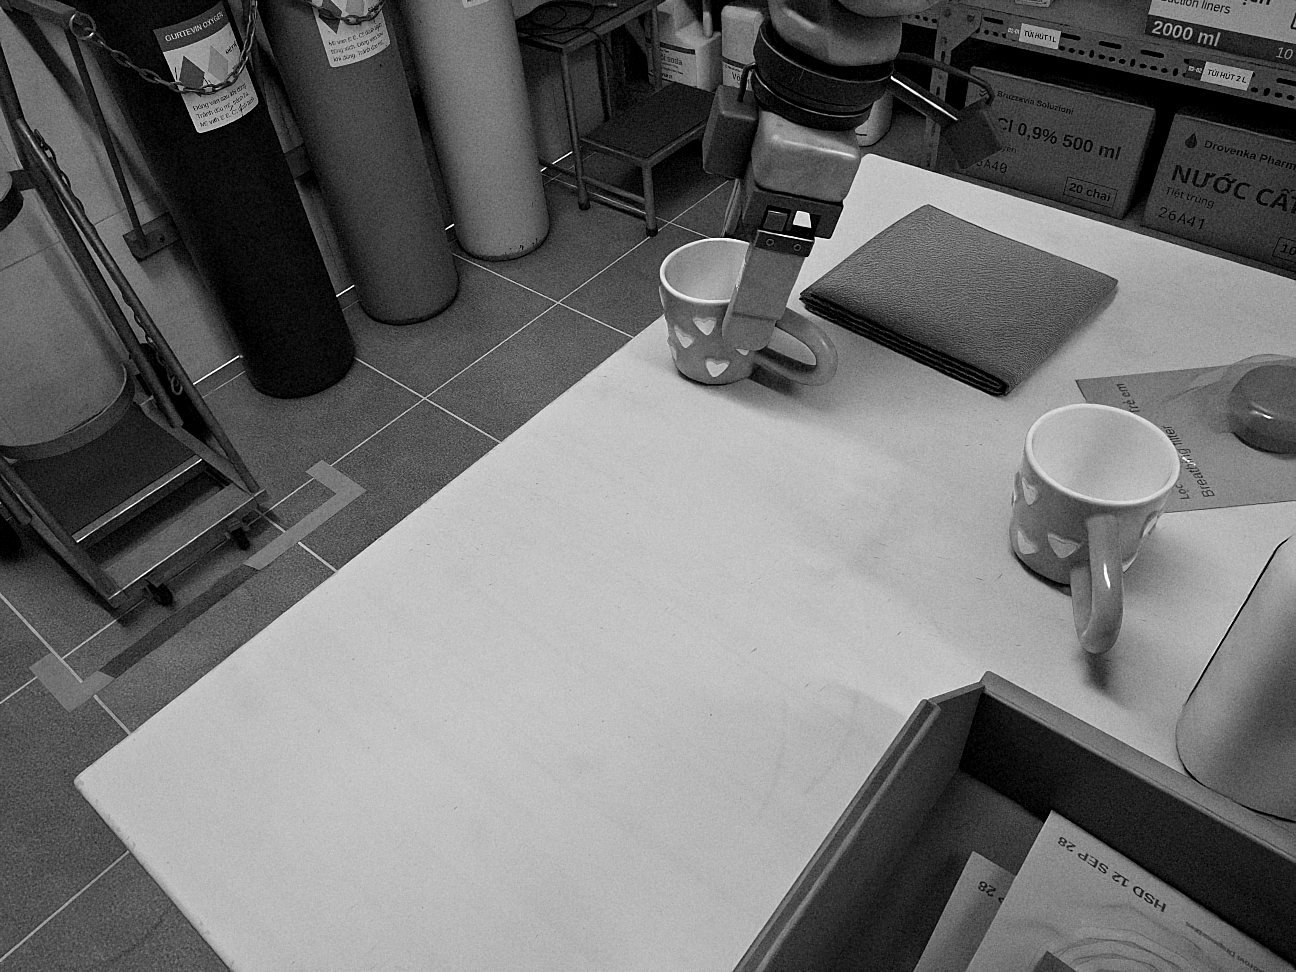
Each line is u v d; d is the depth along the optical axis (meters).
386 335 2.194
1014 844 0.401
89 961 1.291
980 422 0.578
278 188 1.788
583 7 2.330
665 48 2.532
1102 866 0.382
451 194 2.270
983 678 0.386
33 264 1.773
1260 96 1.699
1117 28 1.808
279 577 1.726
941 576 0.502
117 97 1.620
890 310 0.634
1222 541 0.505
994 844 0.402
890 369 0.616
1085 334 0.626
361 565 0.536
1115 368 0.602
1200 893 0.371
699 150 2.672
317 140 1.902
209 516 1.712
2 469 1.467
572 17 2.292
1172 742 0.431
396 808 0.436
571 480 0.569
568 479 0.570
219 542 1.794
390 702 0.474
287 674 0.490
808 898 0.273
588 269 2.316
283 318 1.918
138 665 1.616
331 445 1.954
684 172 2.596
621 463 0.576
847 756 0.438
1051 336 0.609
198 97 1.606
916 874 0.396
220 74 1.613
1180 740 0.420
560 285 2.279
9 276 1.751
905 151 2.310
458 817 0.431
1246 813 0.341
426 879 0.413
